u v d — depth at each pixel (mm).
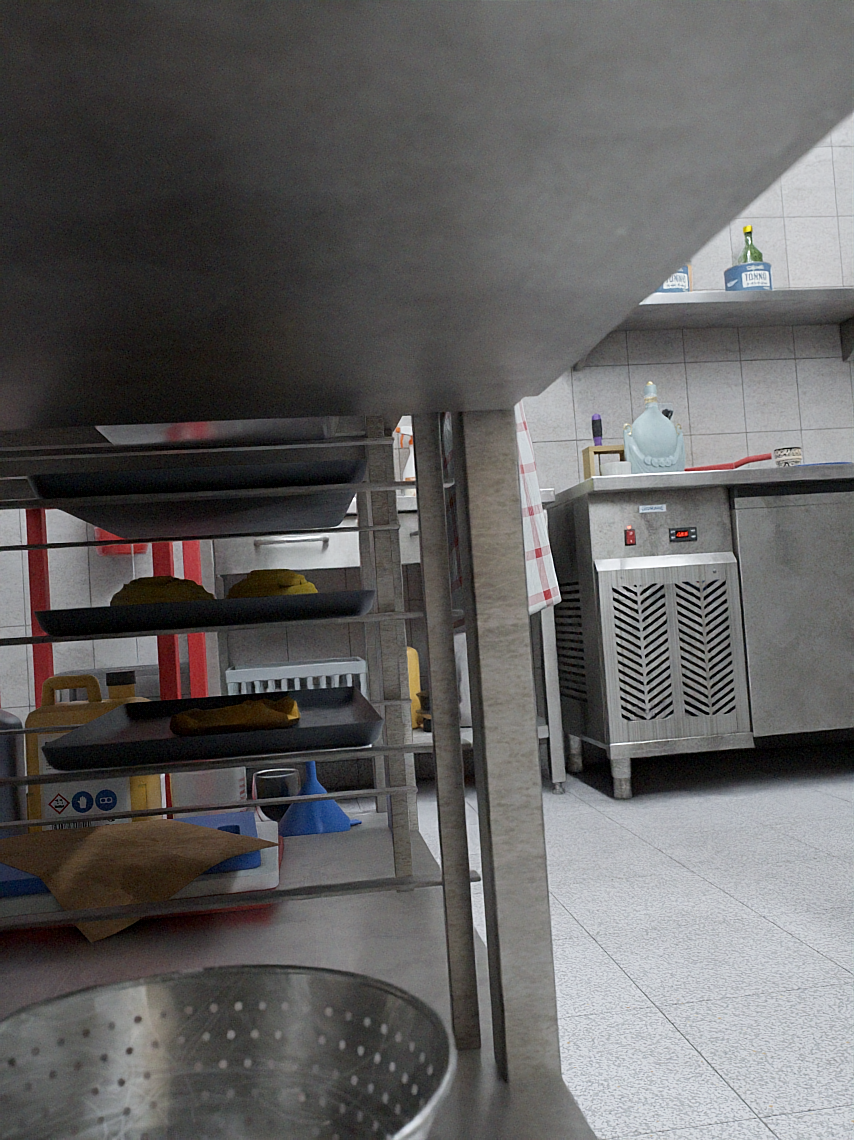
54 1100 491
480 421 691
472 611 687
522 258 383
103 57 230
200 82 243
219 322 440
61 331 437
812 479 2727
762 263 3214
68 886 1093
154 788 1636
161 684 1940
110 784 1572
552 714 2873
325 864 1291
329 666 2865
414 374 562
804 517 2742
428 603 739
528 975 677
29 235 329
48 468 1511
